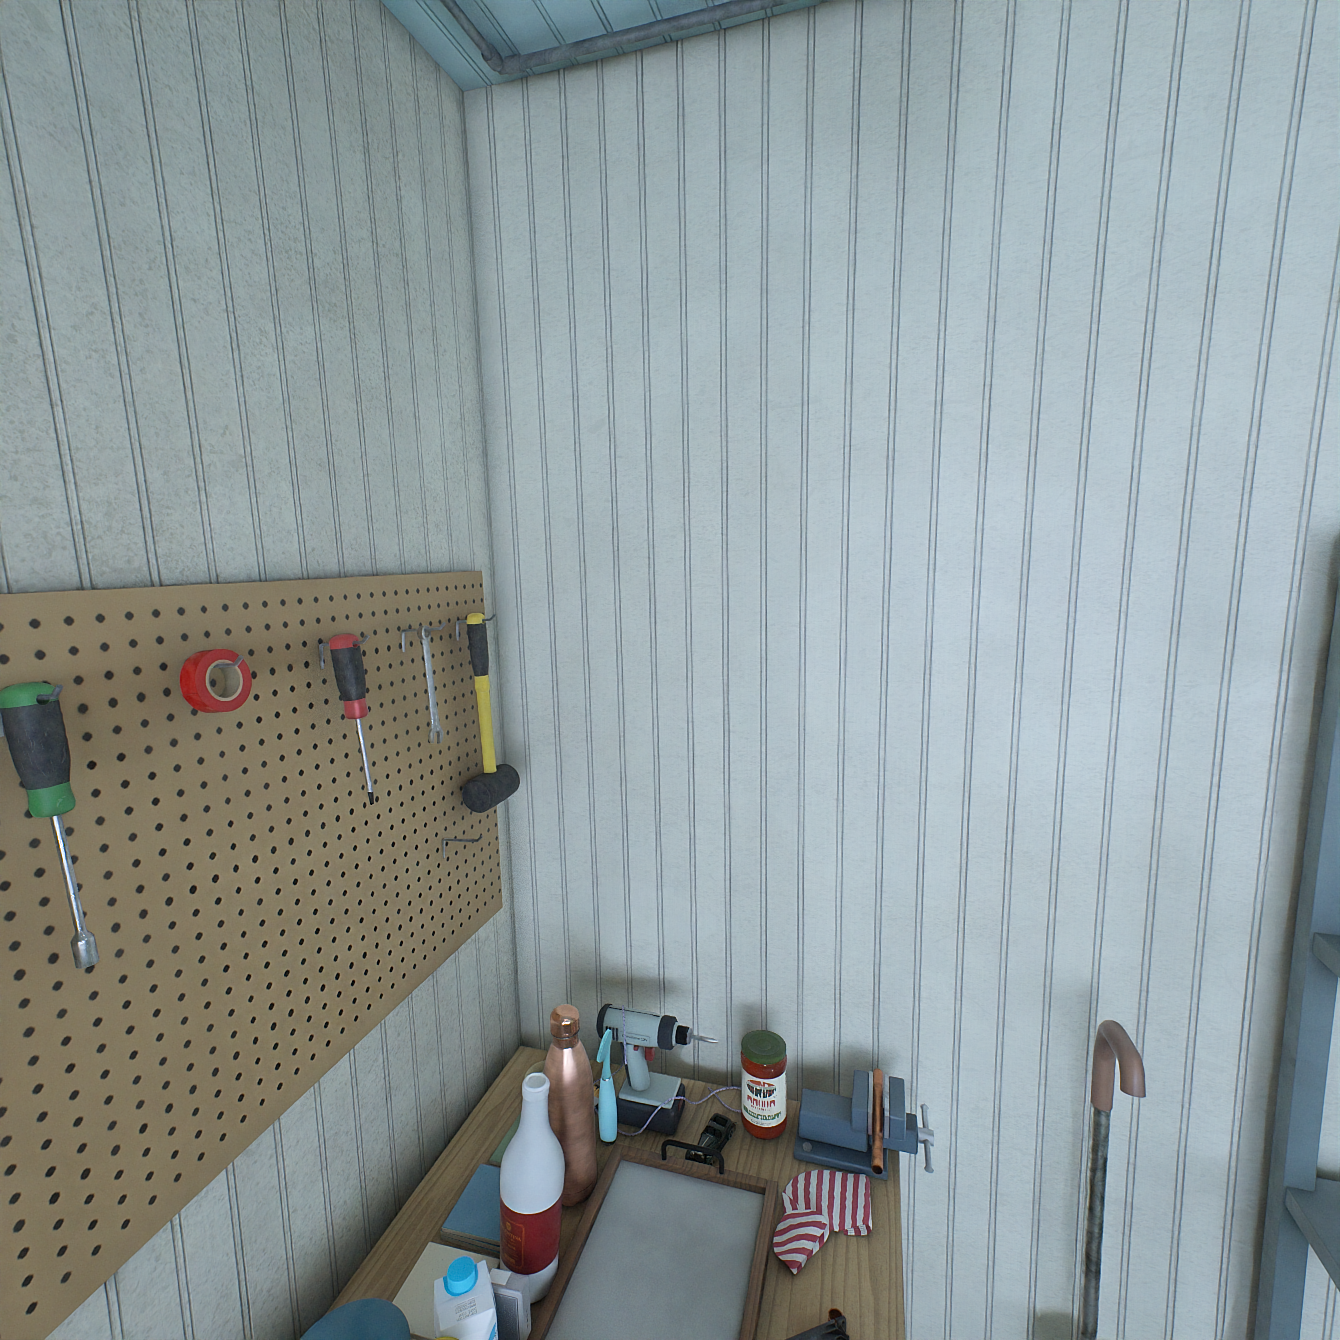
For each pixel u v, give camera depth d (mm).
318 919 908
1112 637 1053
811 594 1169
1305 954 1000
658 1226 1028
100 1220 670
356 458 981
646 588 1251
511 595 1330
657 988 1372
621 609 1270
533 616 1324
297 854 872
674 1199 1069
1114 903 1111
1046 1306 1246
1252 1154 1112
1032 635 1084
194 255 753
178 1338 774
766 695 1218
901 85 1023
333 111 932
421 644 1092
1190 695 1037
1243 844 1048
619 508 1242
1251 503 981
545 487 1276
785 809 1241
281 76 855
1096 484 1029
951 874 1175
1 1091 592
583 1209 1070
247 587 794
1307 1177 1041
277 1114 858
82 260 652
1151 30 936
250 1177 852
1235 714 1025
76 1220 651
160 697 704
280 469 860
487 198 1223
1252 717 1020
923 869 1187
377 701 1000
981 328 1040
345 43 951
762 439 1153
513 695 1363
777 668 1205
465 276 1220
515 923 1445
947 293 1045
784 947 1282
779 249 1102
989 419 1055
